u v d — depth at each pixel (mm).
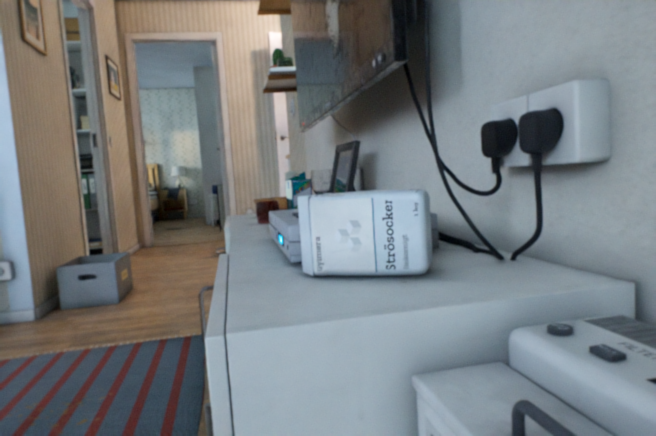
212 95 7066
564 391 351
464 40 782
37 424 1232
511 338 418
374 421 421
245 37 4904
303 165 2615
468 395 367
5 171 2232
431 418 384
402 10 674
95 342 1893
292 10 1557
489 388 376
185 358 1637
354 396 416
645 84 453
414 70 996
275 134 4803
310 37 1286
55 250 2629
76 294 2479
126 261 2769
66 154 2934
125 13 4670
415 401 427
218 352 392
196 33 4798
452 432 347
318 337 406
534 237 556
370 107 1319
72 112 3077
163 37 4741
